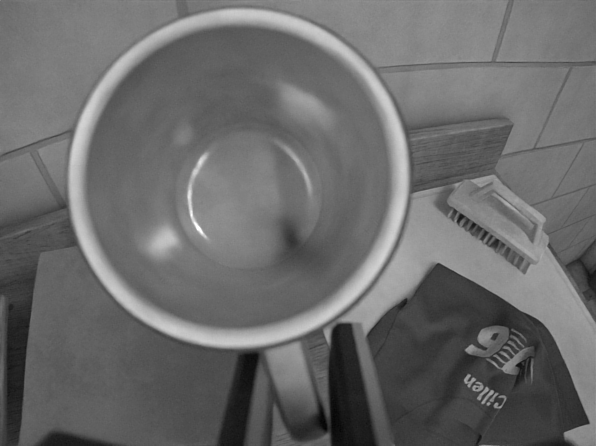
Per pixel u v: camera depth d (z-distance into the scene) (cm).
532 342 38.5
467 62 45.9
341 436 7.6
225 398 26.9
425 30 40.6
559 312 44.7
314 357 42.8
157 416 25.8
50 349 28.5
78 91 34.1
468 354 41.4
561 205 92.3
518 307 45.7
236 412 7.6
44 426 24.3
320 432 9.4
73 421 24.8
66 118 35.8
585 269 143.2
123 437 24.5
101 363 28.1
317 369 42.0
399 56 42.9
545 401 35.6
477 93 51.0
